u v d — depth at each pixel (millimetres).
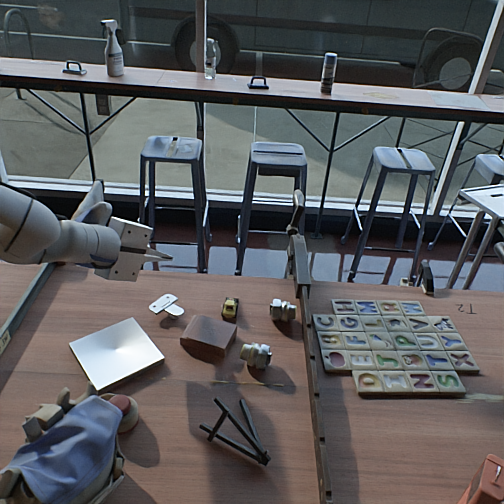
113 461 693
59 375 882
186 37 6128
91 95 5567
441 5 5916
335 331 1026
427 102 2572
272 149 2665
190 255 3043
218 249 3123
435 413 876
